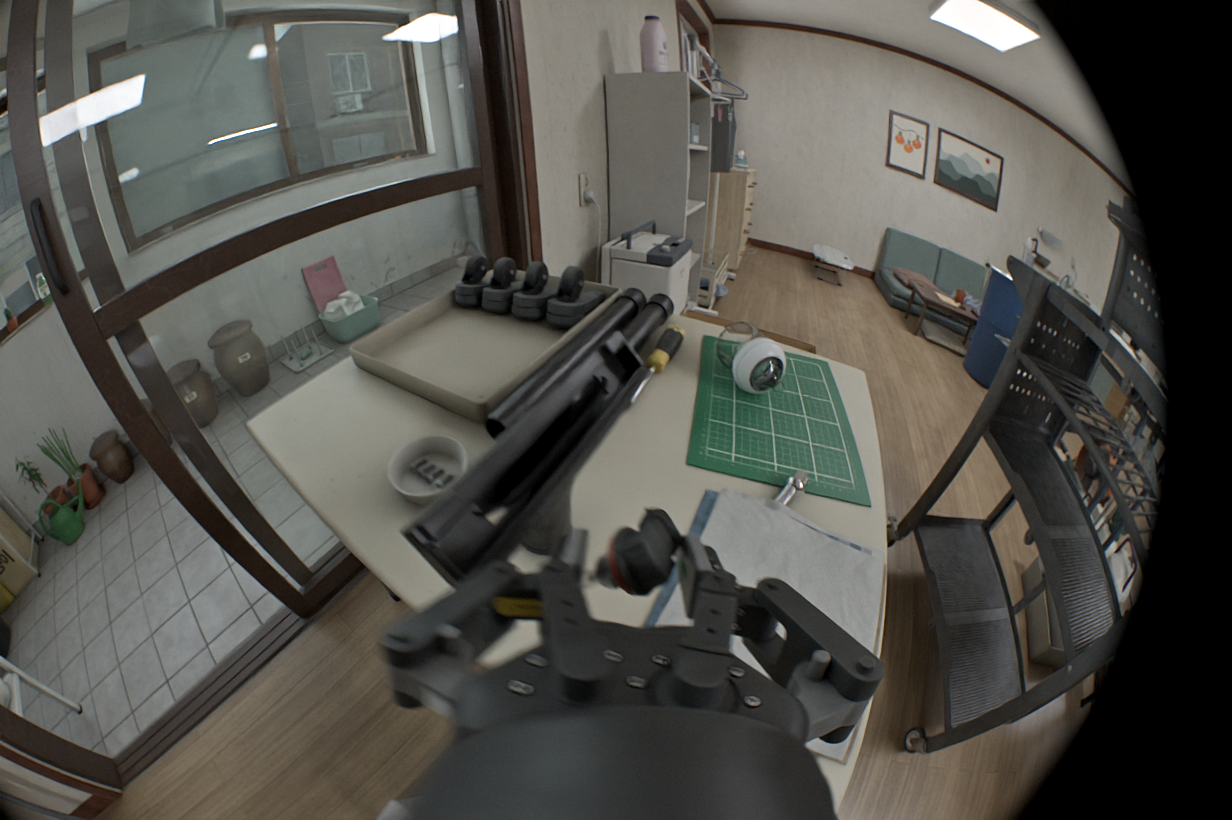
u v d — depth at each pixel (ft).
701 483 1.115
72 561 2.782
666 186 3.964
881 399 4.053
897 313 6.292
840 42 4.799
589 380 0.937
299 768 1.636
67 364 3.300
